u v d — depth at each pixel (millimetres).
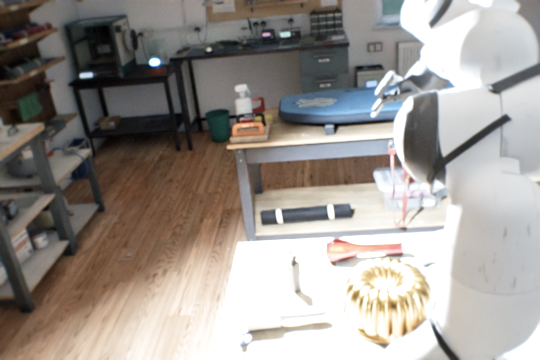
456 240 554
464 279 558
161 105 5546
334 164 4434
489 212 519
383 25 5136
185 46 5138
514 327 561
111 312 2869
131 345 2609
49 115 4474
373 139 2736
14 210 3014
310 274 1520
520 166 561
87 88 4876
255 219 3172
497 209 515
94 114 5408
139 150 5230
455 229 554
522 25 591
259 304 1416
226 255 3287
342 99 2945
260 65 5307
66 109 4811
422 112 581
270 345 1268
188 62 5254
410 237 1650
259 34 5176
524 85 572
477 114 560
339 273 1508
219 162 4728
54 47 4662
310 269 1539
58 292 3094
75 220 3786
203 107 5530
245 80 5382
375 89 3067
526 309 553
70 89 4915
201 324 2703
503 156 557
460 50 611
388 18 5188
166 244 3484
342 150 2771
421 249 1580
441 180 585
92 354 2576
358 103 2846
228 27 5164
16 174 3436
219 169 4578
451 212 565
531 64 592
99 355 2565
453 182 572
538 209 516
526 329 568
